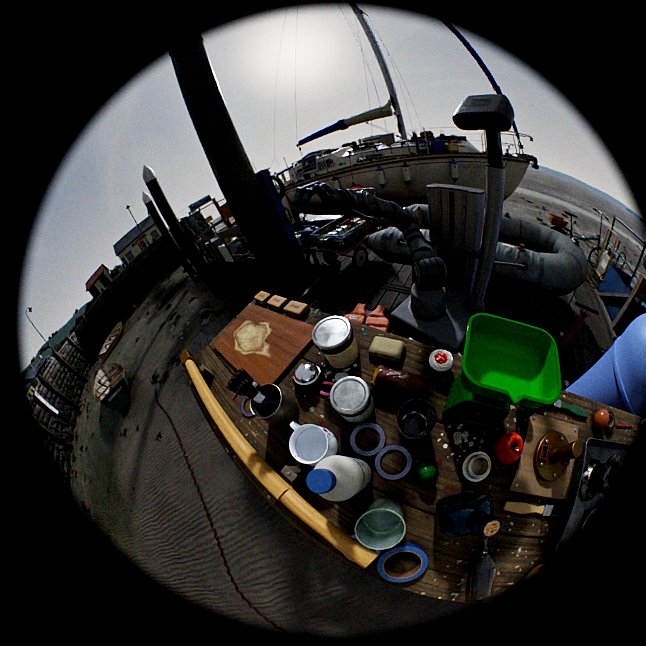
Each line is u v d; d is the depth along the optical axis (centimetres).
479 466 26.1
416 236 58.3
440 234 59.8
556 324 102.3
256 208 163.2
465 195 42.0
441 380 43.7
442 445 32.9
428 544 17.4
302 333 67.5
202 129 85.6
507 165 197.9
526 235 123.3
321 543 22.4
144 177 251.0
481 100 13.0
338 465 22.3
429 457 32.0
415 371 47.9
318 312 75.2
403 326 68.7
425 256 57.1
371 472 32.8
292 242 243.1
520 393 20.2
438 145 231.5
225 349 73.4
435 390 42.5
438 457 31.3
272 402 41.3
